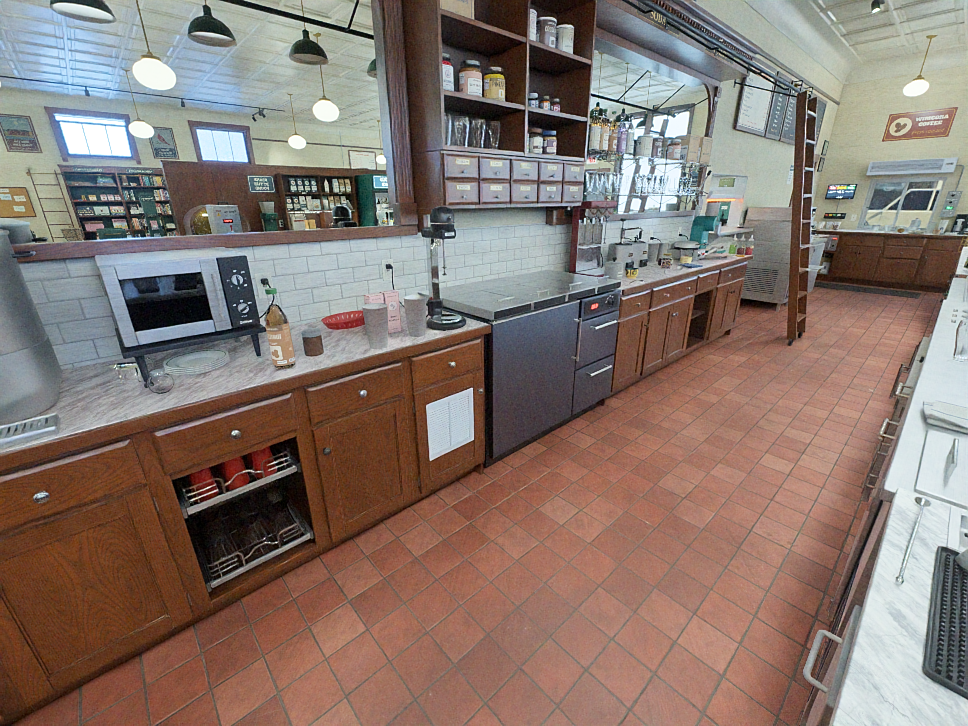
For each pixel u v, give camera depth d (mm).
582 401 2838
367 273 2254
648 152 3470
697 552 1872
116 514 1234
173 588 1395
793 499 2193
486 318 2094
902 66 6830
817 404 3196
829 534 1964
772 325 5174
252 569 1611
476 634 1525
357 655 1457
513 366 2252
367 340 1829
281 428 1503
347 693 1345
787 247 5503
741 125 4875
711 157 4660
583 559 1838
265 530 1836
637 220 3958
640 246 3532
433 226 1833
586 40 2561
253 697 1336
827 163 7815
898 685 515
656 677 1384
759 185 5892
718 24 3373
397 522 2056
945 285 6691
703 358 4127
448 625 1558
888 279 7161
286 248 1950
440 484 2138
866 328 5029
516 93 2335
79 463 1147
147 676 1397
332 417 1632
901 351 4276
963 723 477
